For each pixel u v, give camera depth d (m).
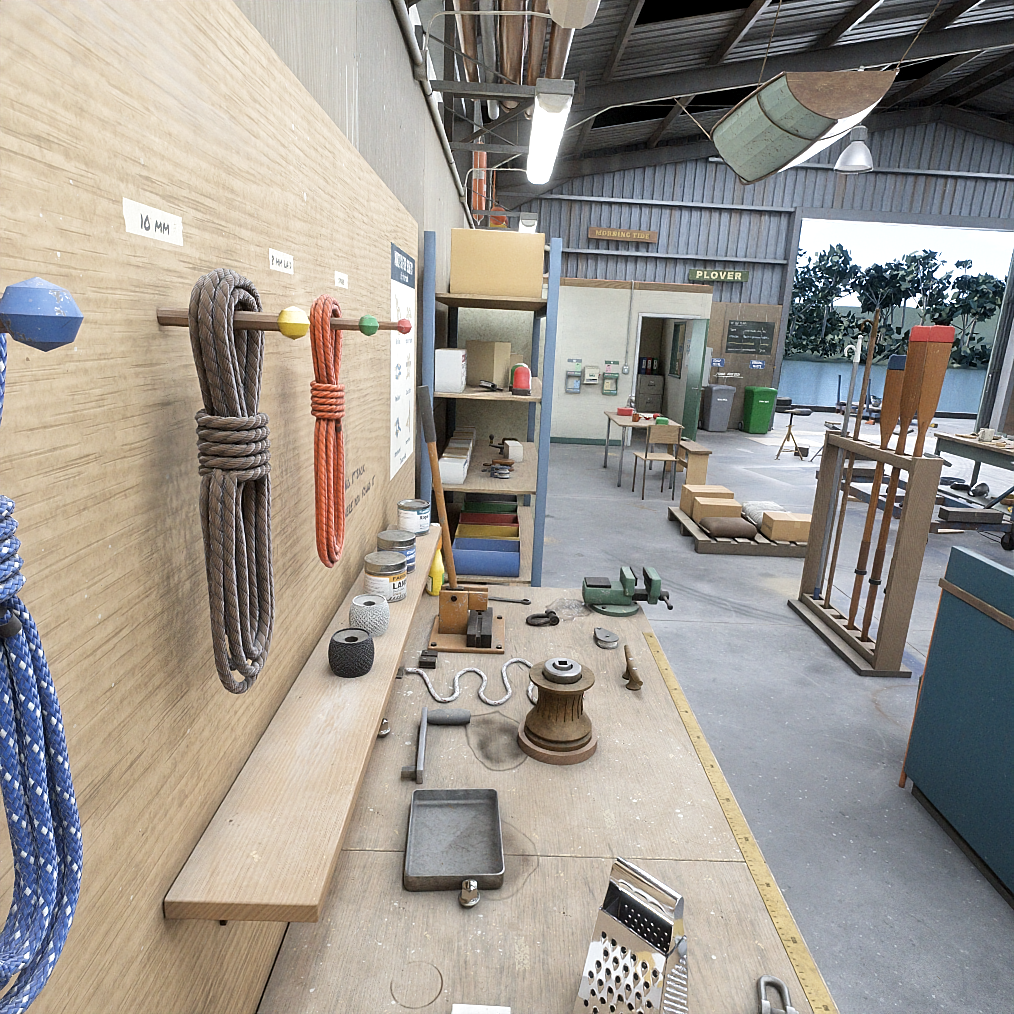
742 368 13.483
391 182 1.638
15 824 0.314
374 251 1.360
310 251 0.923
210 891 0.586
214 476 0.522
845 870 2.326
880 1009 1.843
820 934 2.068
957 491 7.648
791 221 12.953
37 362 0.394
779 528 5.712
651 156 12.568
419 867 1.063
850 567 5.528
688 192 12.866
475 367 2.636
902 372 3.713
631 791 1.271
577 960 0.923
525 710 1.525
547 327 2.202
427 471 2.316
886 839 2.483
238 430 0.534
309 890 0.592
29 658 0.304
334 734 0.817
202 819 0.651
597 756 1.372
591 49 7.861
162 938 0.580
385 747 1.366
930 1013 1.839
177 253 0.554
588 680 1.359
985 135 12.595
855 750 3.021
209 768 0.662
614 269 13.221
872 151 12.735
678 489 8.065
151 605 0.537
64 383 0.419
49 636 0.415
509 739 1.414
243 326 0.530
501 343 2.579
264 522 0.600
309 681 0.934
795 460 10.495
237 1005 0.769
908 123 12.493
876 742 3.091
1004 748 2.222
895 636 3.648
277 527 0.835
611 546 5.760
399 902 1.001
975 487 7.442
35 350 0.391
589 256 13.128
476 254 2.196
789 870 2.313
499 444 3.294
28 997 0.315
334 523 0.905
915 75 10.862
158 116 0.515
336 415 0.830
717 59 8.452
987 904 2.212
